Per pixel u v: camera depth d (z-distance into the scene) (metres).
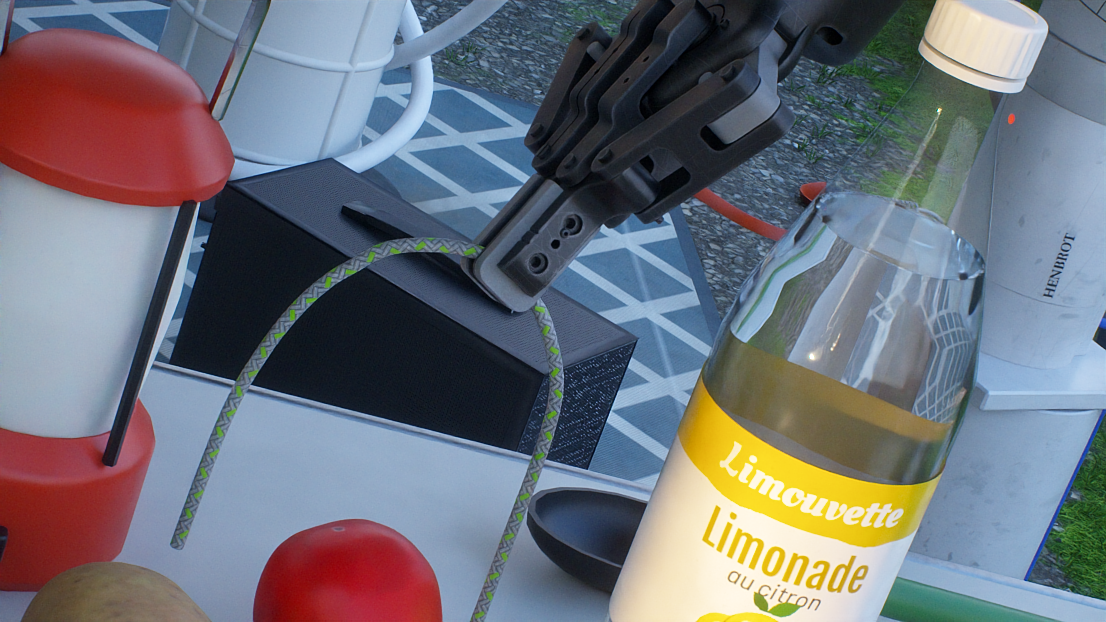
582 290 3.215
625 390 3.007
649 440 2.914
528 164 3.523
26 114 0.870
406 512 1.068
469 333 2.439
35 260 0.881
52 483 0.910
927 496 0.875
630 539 1.090
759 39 0.837
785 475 0.852
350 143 3.154
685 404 3.026
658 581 0.886
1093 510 3.145
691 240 3.474
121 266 0.889
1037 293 1.486
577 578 1.052
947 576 1.175
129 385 0.909
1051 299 1.488
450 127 3.549
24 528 0.913
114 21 3.490
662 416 2.978
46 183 0.866
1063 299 1.490
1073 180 1.461
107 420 0.924
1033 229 1.474
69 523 0.921
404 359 2.480
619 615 0.904
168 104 0.885
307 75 3.054
